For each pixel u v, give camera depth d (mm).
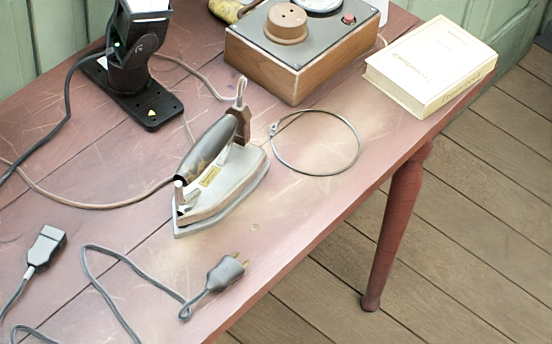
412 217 2192
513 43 2463
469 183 2283
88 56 1261
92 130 1267
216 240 1157
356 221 2169
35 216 1156
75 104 1299
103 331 1051
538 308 2037
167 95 1304
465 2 2013
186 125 1281
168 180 1211
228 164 1190
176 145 1262
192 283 1110
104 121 1281
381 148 1292
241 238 1163
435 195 2246
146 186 1207
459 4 1964
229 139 1138
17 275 1091
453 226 2184
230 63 1374
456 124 2424
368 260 2093
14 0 1269
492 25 2239
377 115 1336
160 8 1197
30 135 1251
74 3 1388
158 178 1218
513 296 2056
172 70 1364
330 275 2056
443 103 1358
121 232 1152
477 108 2475
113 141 1257
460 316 2008
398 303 2019
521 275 2099
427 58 1382
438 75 1358
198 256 1138
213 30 1436
